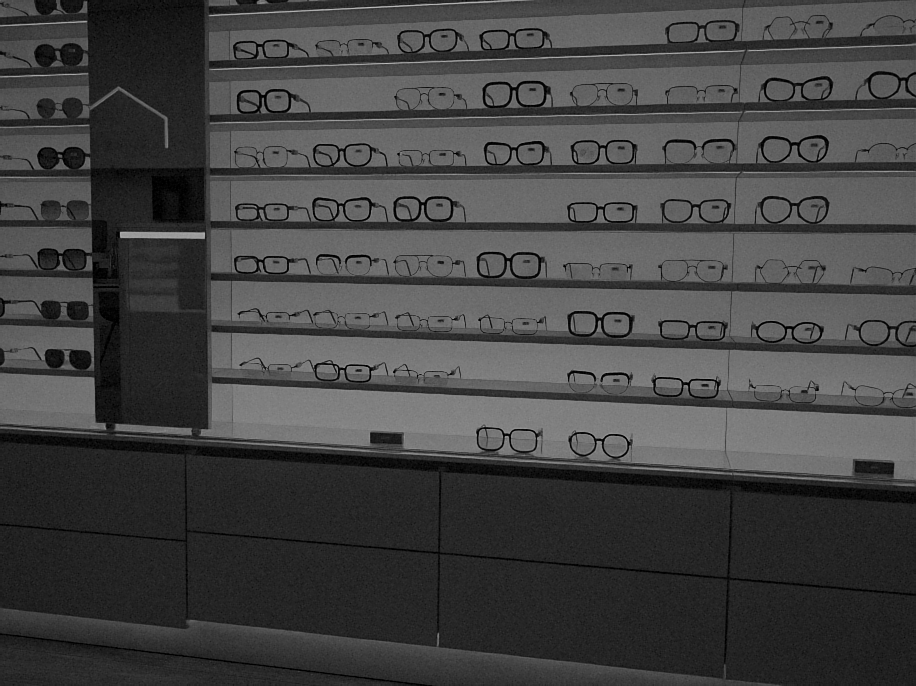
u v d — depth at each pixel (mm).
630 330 1928
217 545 2090
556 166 1925
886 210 1936
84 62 2327
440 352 2179
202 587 2108
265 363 2282
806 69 1949
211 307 2303
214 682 2073
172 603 2129
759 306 2008
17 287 2424
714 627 1854
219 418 2322
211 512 2087
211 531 2091
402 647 2073
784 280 1992
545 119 1990
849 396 1964
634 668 1897
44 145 2372
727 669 1855
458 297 2158
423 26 2125
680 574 1867
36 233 2398
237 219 2268
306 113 2039
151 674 2108
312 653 2125
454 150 2132
